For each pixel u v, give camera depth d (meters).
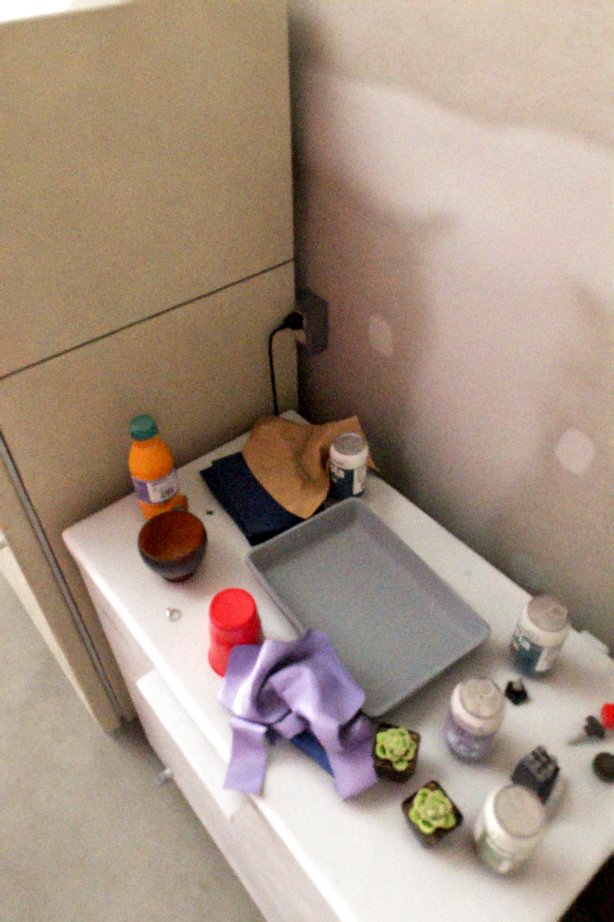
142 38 0.886
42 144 0.877
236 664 0.931
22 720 1.812
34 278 0.965
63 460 1.172
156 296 1.115
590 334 0.893
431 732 0.913
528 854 0.732
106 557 1.135
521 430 1.070
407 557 1.083
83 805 1.655
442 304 1.080
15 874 1.549
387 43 0.936
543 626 0.893
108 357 1.118
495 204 0.917
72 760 1.734
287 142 1.119
